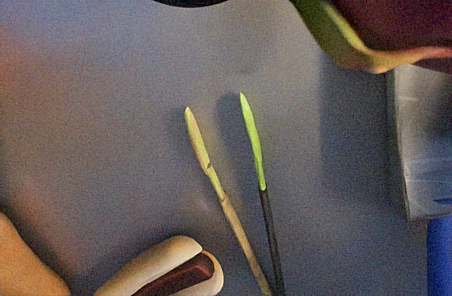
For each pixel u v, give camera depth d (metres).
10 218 0.342
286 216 0.322
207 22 0.252
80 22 0.255
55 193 0.325
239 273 0.356
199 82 0.272
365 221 0.321
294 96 0.273
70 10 0.251
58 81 0.276
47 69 0.272
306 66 0.262
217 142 0.293
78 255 0.358
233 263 0.351
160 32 0.256
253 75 0.267
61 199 0.328
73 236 0.347
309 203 0.315
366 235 0.328
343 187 0.306
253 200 0.316
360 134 0.283
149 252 0.314
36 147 0.304
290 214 0.321
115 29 0.257
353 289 0.360
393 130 0.240
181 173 0.308
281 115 0.280
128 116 0.287
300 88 0.270
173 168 0.306
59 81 0.276
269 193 0.312
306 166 0.299
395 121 0.232
